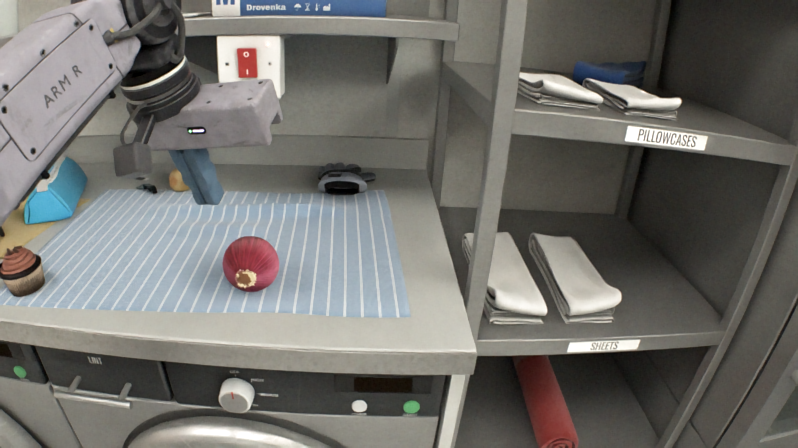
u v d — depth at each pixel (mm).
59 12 256
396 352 523
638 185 1093
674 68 922
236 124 377
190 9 901
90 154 1021
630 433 921
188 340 511
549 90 560
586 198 1139
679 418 812
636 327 721
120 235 718
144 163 338
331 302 596
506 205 1140
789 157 565
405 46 966
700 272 841
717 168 794
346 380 586
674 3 897
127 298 566
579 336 698
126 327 517
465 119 1042
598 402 1010
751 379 667
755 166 688
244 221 788
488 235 604
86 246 677
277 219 802
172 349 512
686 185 896
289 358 521
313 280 641
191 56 731
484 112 587
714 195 804
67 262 630
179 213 795
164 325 528
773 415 647
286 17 568
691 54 856
